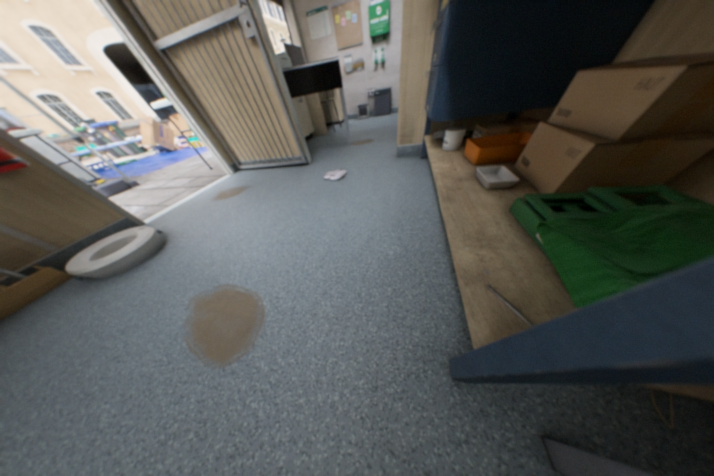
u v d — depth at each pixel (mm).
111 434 396
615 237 312
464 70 672
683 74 299
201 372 463
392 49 2753
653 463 266
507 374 195
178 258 872
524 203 443
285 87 1303
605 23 530
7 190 811
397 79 3010
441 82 712
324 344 466
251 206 1196
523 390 345
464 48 630
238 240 907
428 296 520
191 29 1106
